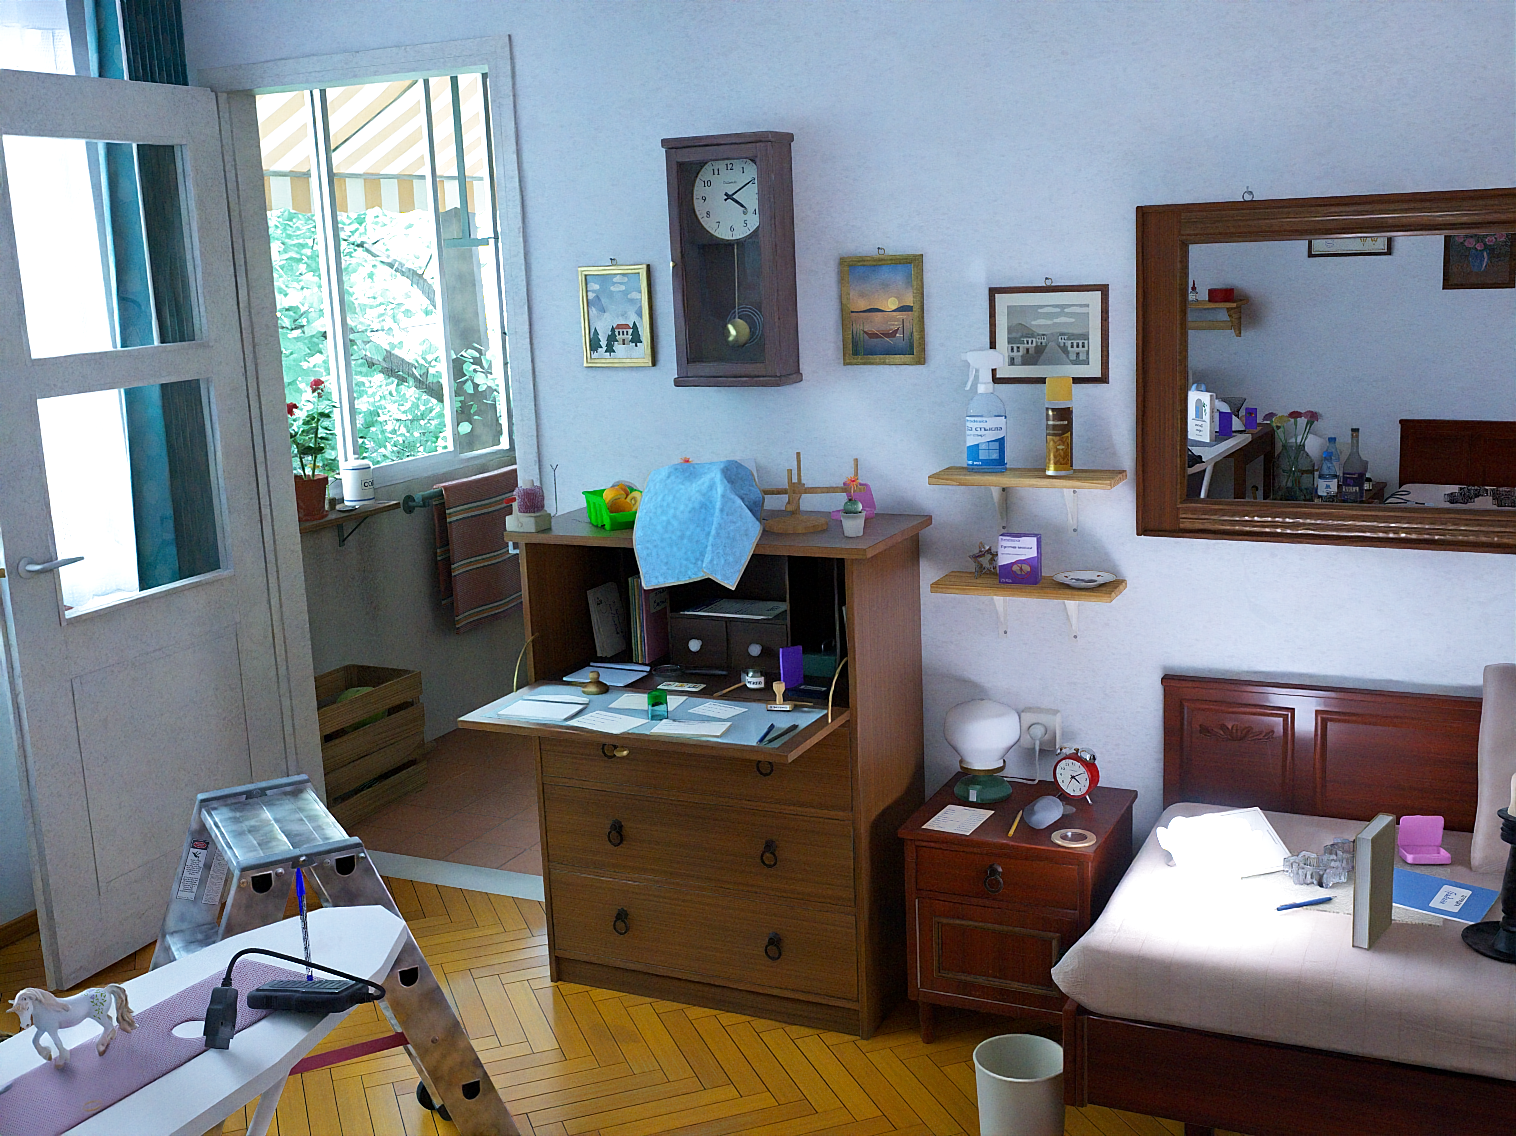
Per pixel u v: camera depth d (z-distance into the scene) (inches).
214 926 116.63
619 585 158.60
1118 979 108.55
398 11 157.85
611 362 154.65
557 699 138.61
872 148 139.90
